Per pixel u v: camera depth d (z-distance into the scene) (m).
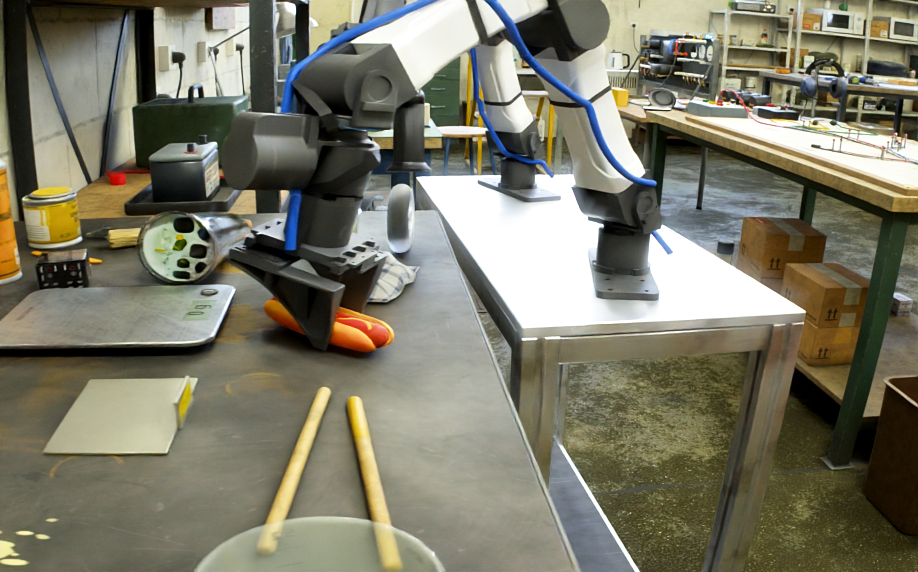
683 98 4.463
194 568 0.425
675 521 1.821
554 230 1.240
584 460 2.091
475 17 0.711
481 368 0.706
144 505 0.482
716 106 3.081
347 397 0.644
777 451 2.136
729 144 2.570
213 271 0.957
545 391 0.884
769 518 1.825
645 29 7.782
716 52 3.356
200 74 2.744
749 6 7.486
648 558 1.684
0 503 0.467
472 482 0.528
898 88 5.475
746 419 0.986
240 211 1.340
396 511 0.492
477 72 1.334
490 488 0.521
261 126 0.613
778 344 0.920
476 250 1.123
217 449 0.556
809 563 1.649
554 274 1.024
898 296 2.762
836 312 2.253
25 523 0.449
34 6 1.198
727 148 2.670
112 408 0.602
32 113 1.282
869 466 1.883
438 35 0.690
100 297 0.809
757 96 4.061
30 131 1.191
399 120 1.061
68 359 0.694
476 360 0.722
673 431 2.249
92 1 1.349
